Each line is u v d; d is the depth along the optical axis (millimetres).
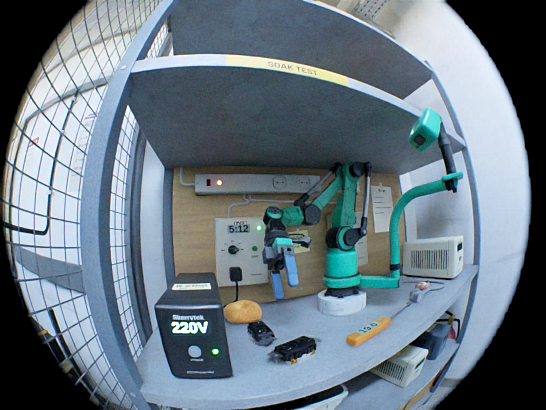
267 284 662
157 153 530
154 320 588
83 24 564
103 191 193
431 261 531
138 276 562
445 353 357
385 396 321
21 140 394
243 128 456
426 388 318
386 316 378
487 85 293
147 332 525
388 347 246
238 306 520
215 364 222
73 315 455
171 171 664
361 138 521
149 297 603
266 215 481
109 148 202
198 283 365
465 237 618
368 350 260
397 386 345
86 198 176
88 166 182
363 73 690
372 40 492
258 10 413
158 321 216
